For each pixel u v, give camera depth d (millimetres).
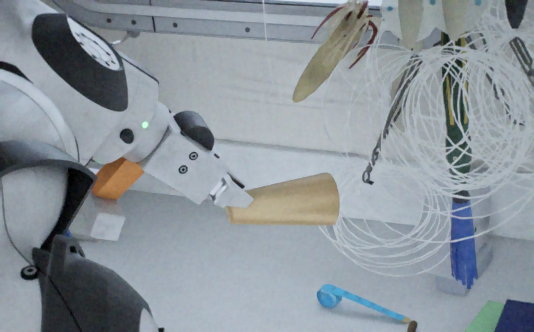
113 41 1823
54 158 571
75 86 841
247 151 1810
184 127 1023
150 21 1774
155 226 1834
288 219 1095
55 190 603
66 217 636
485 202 1628
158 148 1002
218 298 1647
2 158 538
